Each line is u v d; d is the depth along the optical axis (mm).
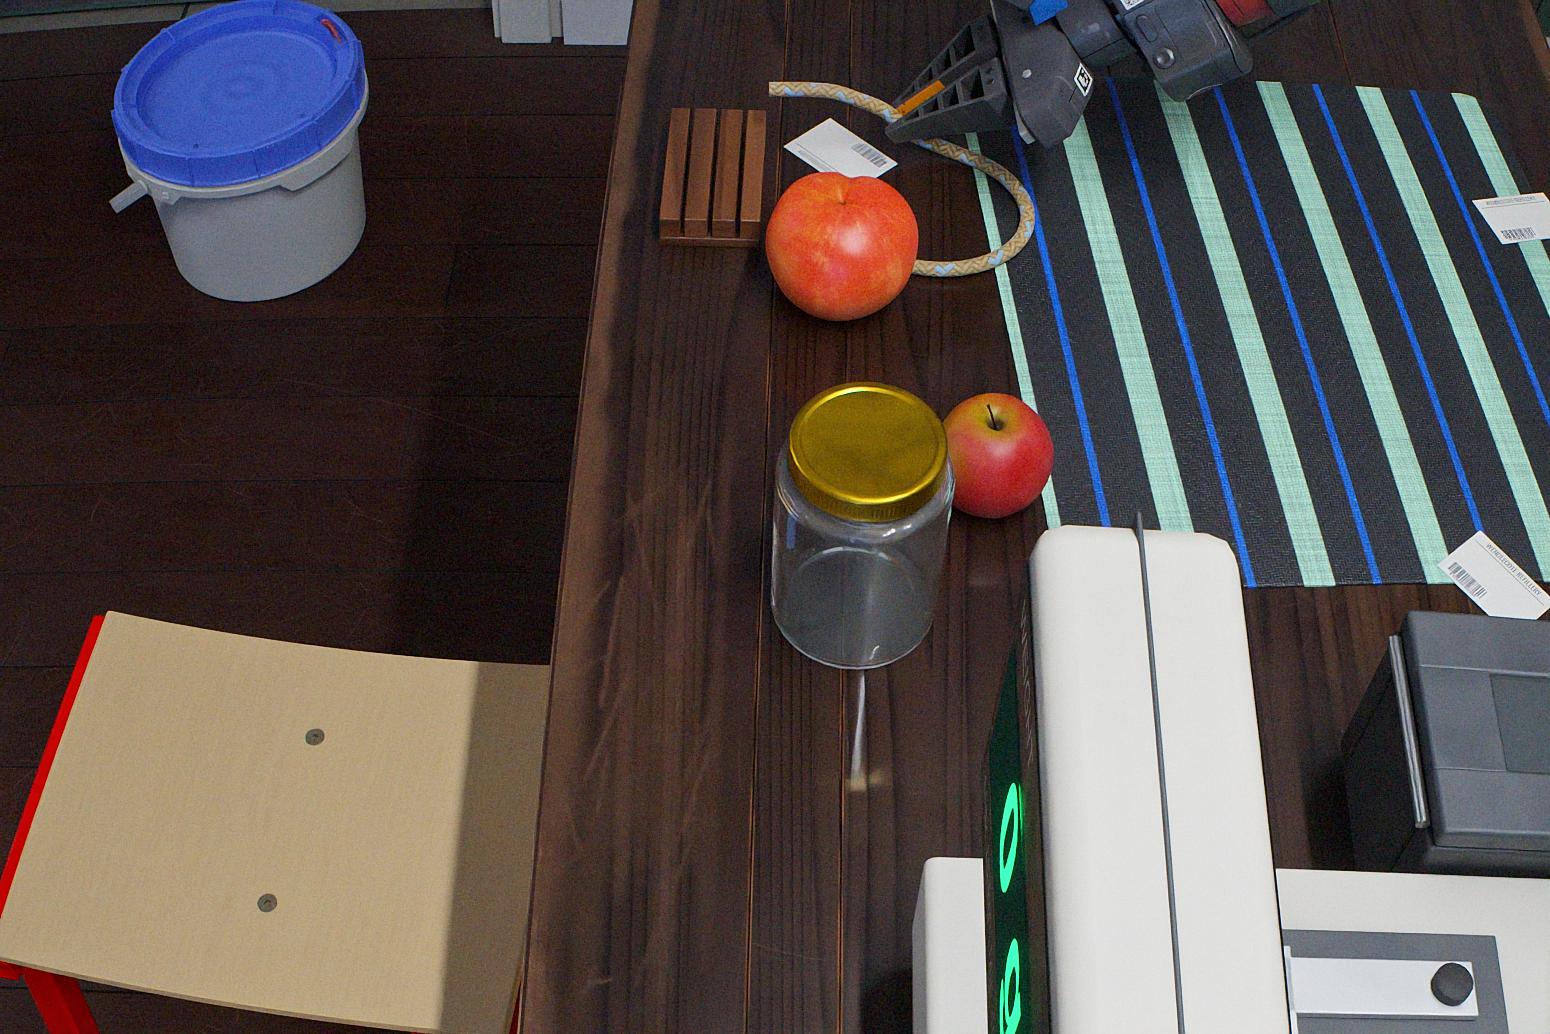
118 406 2143
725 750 930
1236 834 380
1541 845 804
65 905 1136
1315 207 1134
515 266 2277
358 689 1229
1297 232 1121
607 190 1093
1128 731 388
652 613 961
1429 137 1178
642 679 944
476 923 1153
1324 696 973
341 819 1186
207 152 1976
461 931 1151
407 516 2098
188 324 2206
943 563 989
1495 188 1162
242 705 1215
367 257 2270
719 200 1064
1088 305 1077
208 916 1150
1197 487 1023
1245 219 1122
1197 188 1131
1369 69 1207
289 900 1160
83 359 2173
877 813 922
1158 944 368
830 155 1118
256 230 2113
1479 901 815
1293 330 1083
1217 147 1150
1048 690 395
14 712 1952
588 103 2420
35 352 2174
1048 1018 370
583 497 990
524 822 1183
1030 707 403
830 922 895
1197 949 368
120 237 2267
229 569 2051
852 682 952
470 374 2195
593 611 959
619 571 971
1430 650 834
